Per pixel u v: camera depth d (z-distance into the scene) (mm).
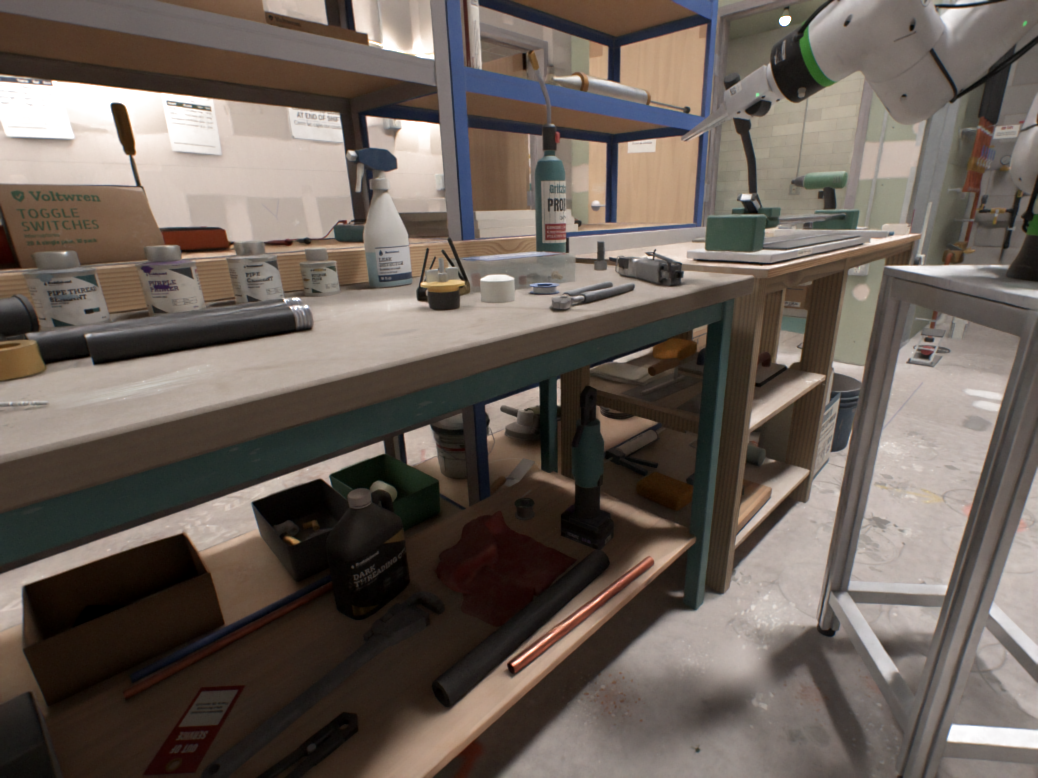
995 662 1196
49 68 1052
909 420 2521
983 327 4321
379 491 1085
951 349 3703
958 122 3476
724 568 1398
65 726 855
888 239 1910
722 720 1076
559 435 2143
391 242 1009
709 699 1122
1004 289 724
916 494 1885
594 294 823
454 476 1810
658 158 3798
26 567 1600
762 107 902
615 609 1083
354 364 517
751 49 5341
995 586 769
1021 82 4103
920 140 2868
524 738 1049
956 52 741
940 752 884
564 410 1665
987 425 2447
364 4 3025
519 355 646
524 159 4354
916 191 3031
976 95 3731
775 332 2674
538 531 1338
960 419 2520
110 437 371
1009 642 1090
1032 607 1354
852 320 3327
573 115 1805
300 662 965
